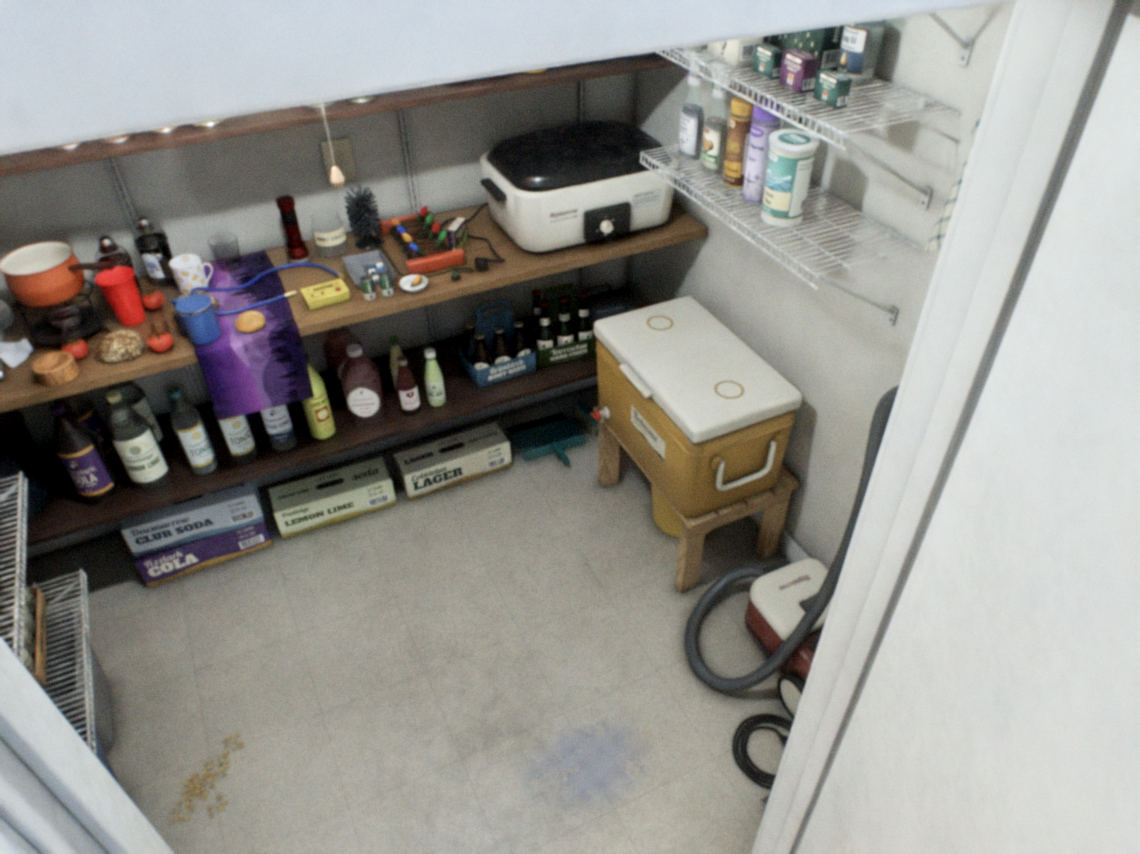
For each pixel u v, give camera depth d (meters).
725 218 2.480
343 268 2.376
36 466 2.261
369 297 2.235
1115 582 0.527
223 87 0.289
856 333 2.104
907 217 1.833
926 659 0.835
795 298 2.289
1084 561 0.562
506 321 2.719
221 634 2.488
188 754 2.192
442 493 2.954
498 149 2.426
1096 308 0.552
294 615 2.543
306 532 2.808
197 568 2.668
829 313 2.177
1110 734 0.528
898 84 1.742
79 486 2.257
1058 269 0.600
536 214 2.320
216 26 0.277
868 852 1.000
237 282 2.301
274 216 2.432
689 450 2.215
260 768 2.165
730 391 2.268
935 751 0.807
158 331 2.048
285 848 2.008
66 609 2.188
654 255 2.954
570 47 0.339
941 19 1.489
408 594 2.608
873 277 1.987
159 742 2.218
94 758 0.637
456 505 2.908
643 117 2.734
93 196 2.177
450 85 2.145
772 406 2.231
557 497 2.940
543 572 2.678
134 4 0.263
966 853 0.732
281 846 2.011
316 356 2.776
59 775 0.529
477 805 2.094
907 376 0.860
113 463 2.449
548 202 2.305
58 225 2.179
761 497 2.462
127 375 2.003
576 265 2.428
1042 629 0.614
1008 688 0.664
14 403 1.915
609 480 2.968
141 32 0.268
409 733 2.245
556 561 2.714
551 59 0.338
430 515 2.871
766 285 2.395
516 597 2.601
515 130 2.619
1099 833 0.536
